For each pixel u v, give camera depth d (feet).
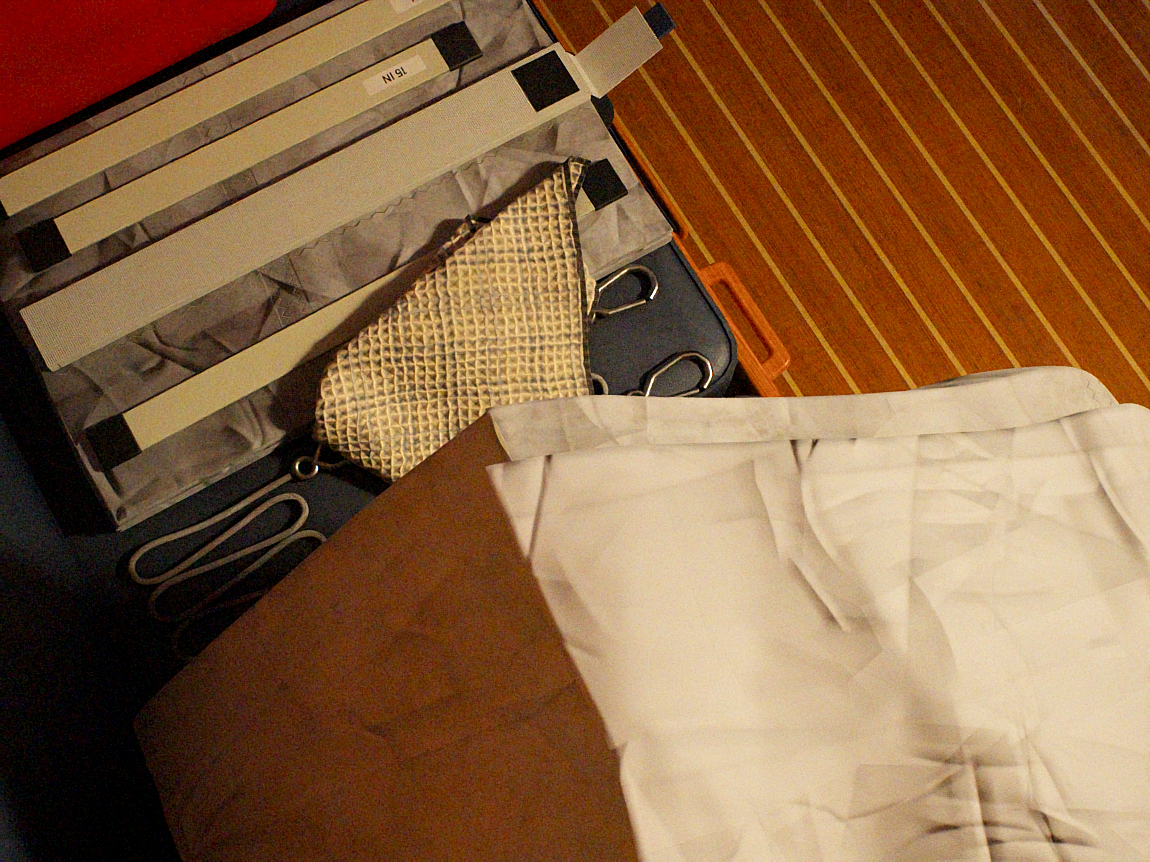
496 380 3.422
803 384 5.127
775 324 5.182
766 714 1.911
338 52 3.632
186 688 2.365
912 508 2.172
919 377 5.143
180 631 3.355
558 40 4.053
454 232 3.533
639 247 3.544
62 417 3.391
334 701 2.102
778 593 2.008
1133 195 5.345
